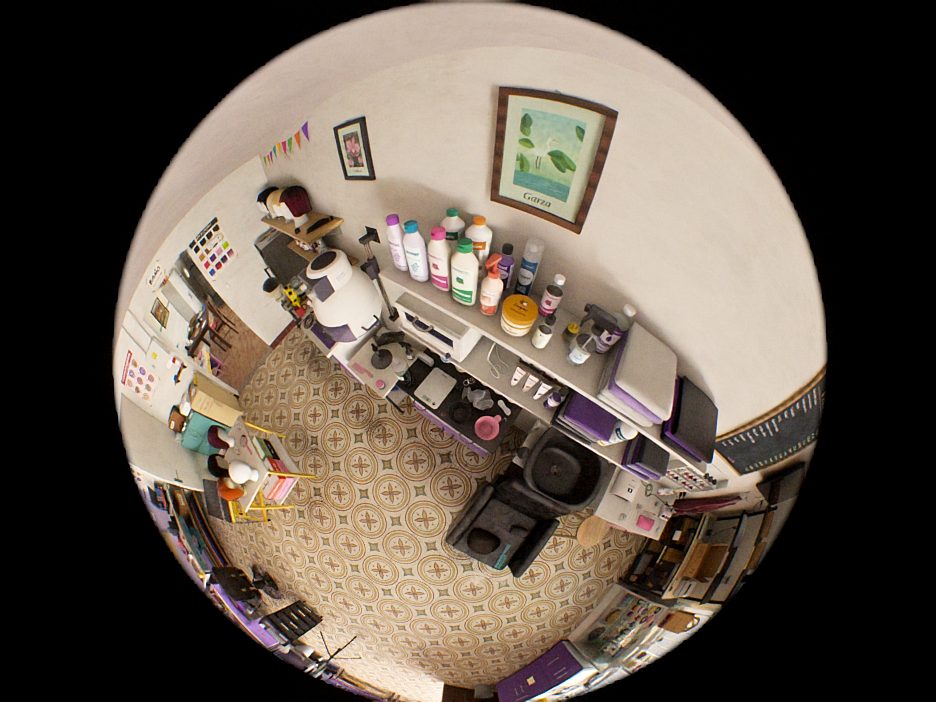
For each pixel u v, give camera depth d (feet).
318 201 3.260
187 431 3.083
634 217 1.113
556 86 0.581
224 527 3.211
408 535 5.059
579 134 0.842
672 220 0.905
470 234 1.870
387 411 6.928
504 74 0.624
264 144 1.743
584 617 3.037
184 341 4.817
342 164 2.067
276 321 7.428
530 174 1.326
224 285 4.312
